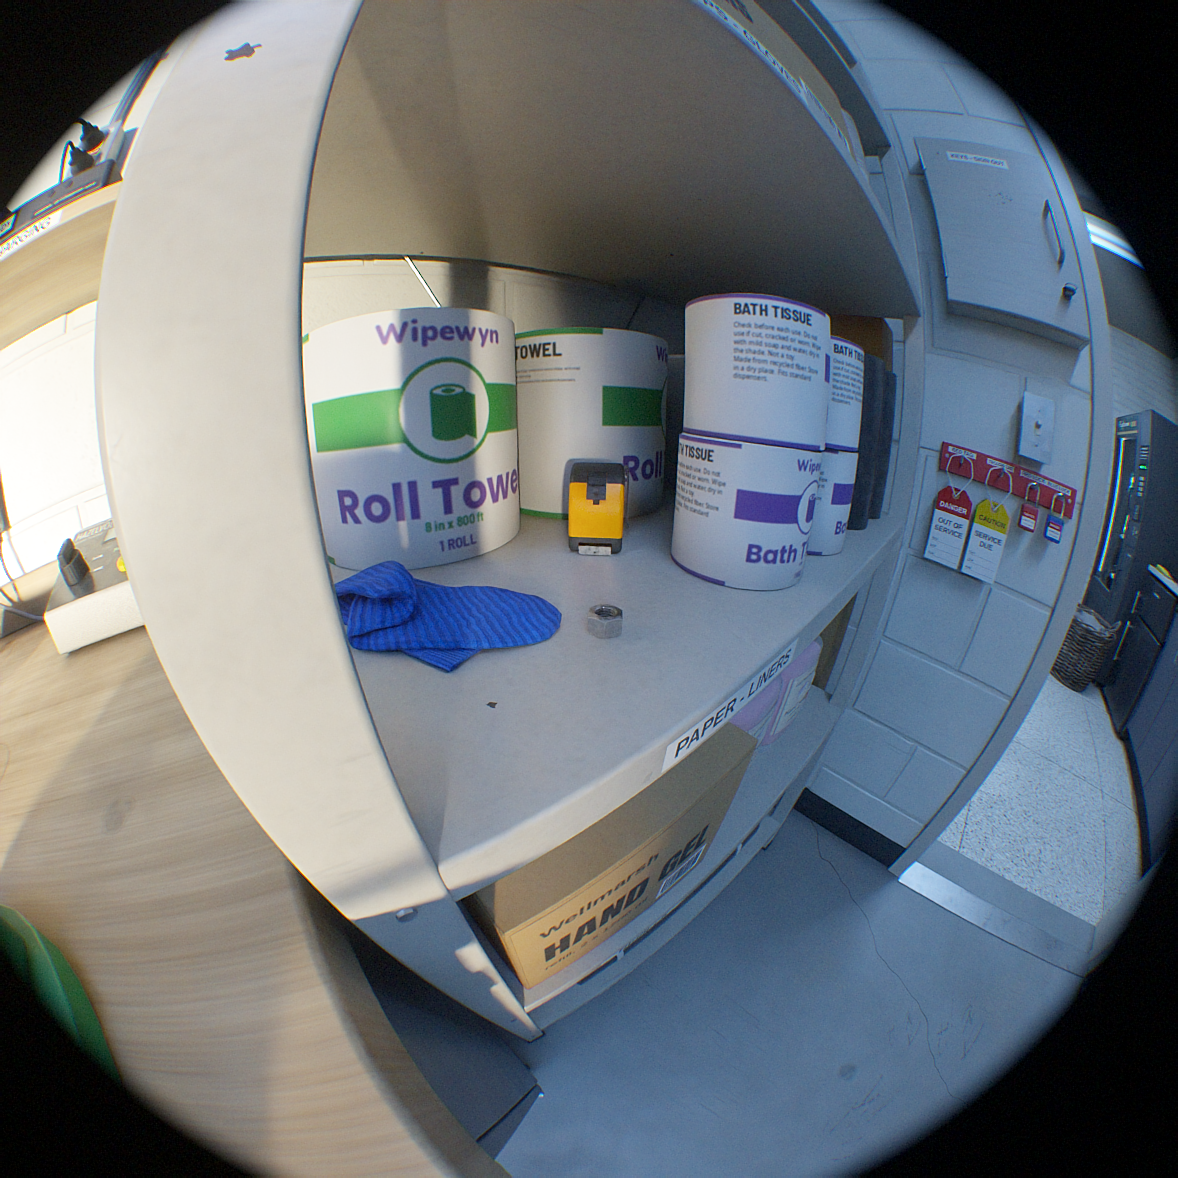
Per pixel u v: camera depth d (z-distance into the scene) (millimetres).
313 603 58
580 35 63
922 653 628
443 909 107
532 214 297
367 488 283
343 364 244
